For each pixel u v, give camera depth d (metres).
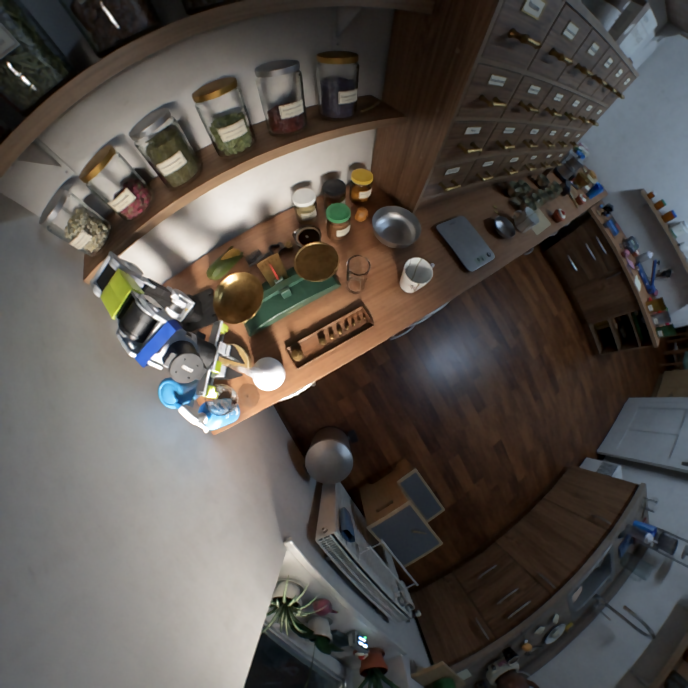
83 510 0.157
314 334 0.679
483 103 0.298
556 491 1.167
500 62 0.183
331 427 1.448
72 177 0.220
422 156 0.506
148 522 0.257
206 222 0.630
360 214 0.710
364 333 0.685
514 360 1.557
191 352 0.304
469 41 0.158
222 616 0.212
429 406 1.507
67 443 0.193
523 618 0.453
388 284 0.713
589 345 1.570
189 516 0.361
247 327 0.655
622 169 0.683
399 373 1.551
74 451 0.199
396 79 0.356
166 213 0.371
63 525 0.114
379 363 1.565
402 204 0.736
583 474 1.062
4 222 0.130
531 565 0.751
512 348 1.575
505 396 1.506
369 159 0.718
